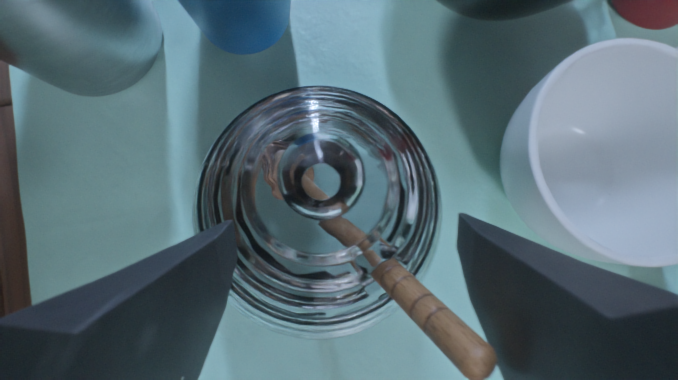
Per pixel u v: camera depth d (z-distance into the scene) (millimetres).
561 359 69
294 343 229
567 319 67
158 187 234
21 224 229
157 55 241
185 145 238
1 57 180
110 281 76
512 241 89
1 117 236
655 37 266
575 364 66
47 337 54
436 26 258
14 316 64
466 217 108
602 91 225
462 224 108
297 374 227
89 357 61
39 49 174
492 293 91
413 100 250
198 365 92
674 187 215
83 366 60
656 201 220
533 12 211
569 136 245
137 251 229
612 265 245
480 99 252
